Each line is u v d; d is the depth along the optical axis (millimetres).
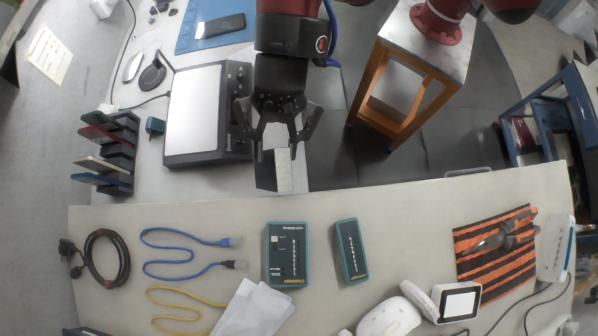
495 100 1475
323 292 371
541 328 321
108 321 339
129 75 570
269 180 400
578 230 699
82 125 479
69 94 417
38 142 320
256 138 373
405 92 1105
